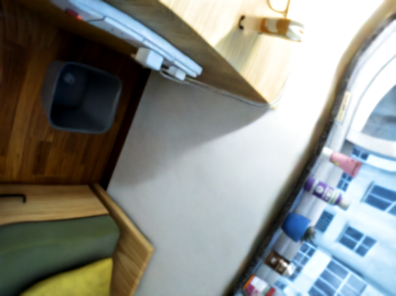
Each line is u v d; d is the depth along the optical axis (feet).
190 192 2.664
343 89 1.643
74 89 2.905
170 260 2.753
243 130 2.306
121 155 3.663
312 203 2.180
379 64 1.846
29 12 2.133
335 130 2.050
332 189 1.748
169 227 2.821
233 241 2.250
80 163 3.499
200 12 0.903
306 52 1.957
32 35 2.203
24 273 2.002
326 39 1.825
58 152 3.143
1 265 1.812
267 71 1.590
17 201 2.406
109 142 3.723
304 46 1.970
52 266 2.226
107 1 0.926
